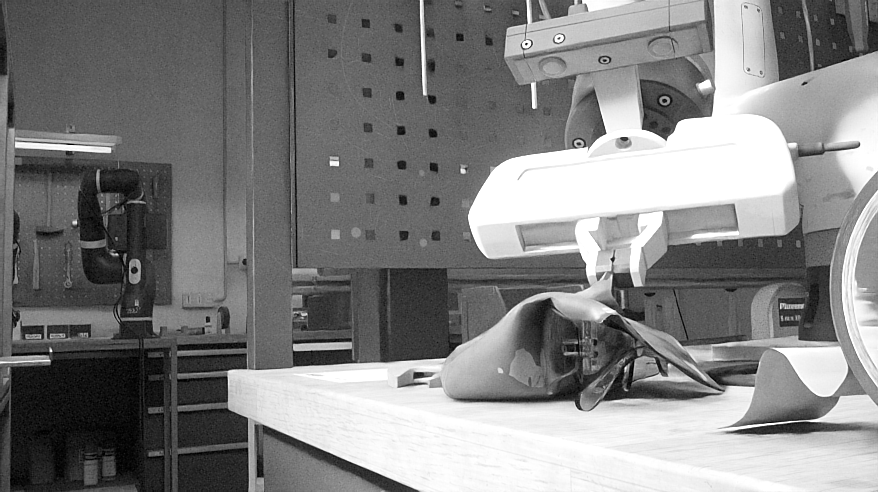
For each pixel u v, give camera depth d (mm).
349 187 829
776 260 1098
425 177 869
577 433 299
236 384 759
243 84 4925
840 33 1209
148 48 4690
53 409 4283
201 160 4766
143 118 4640
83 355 3674
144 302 3480
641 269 453
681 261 1020
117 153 4558
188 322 4643
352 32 847
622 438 283
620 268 451
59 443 4280
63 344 3233
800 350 269
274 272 799
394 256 844
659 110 536
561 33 492
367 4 858
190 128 4755
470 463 342
